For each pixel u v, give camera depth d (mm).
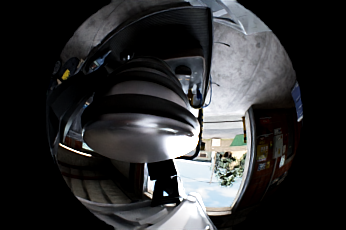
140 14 79
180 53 153
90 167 2621
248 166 1253
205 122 3682
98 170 3105
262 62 487
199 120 435
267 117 1206
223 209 847
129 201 1759
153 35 139
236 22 72
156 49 185
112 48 155
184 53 149
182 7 54
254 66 650
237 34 373
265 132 1311
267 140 1178
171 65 174
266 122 1206
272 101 1044
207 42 142
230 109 2103
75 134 568
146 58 60
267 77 637
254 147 1232
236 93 1394
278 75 383
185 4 52
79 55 454
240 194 886
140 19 85
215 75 1138
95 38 374
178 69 179
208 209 1114
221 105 2000
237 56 670
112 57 192
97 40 435
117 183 2858
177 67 178
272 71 452
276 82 540
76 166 1467
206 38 131
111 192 1808
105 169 3589
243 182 1100
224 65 901
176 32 130
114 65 232
